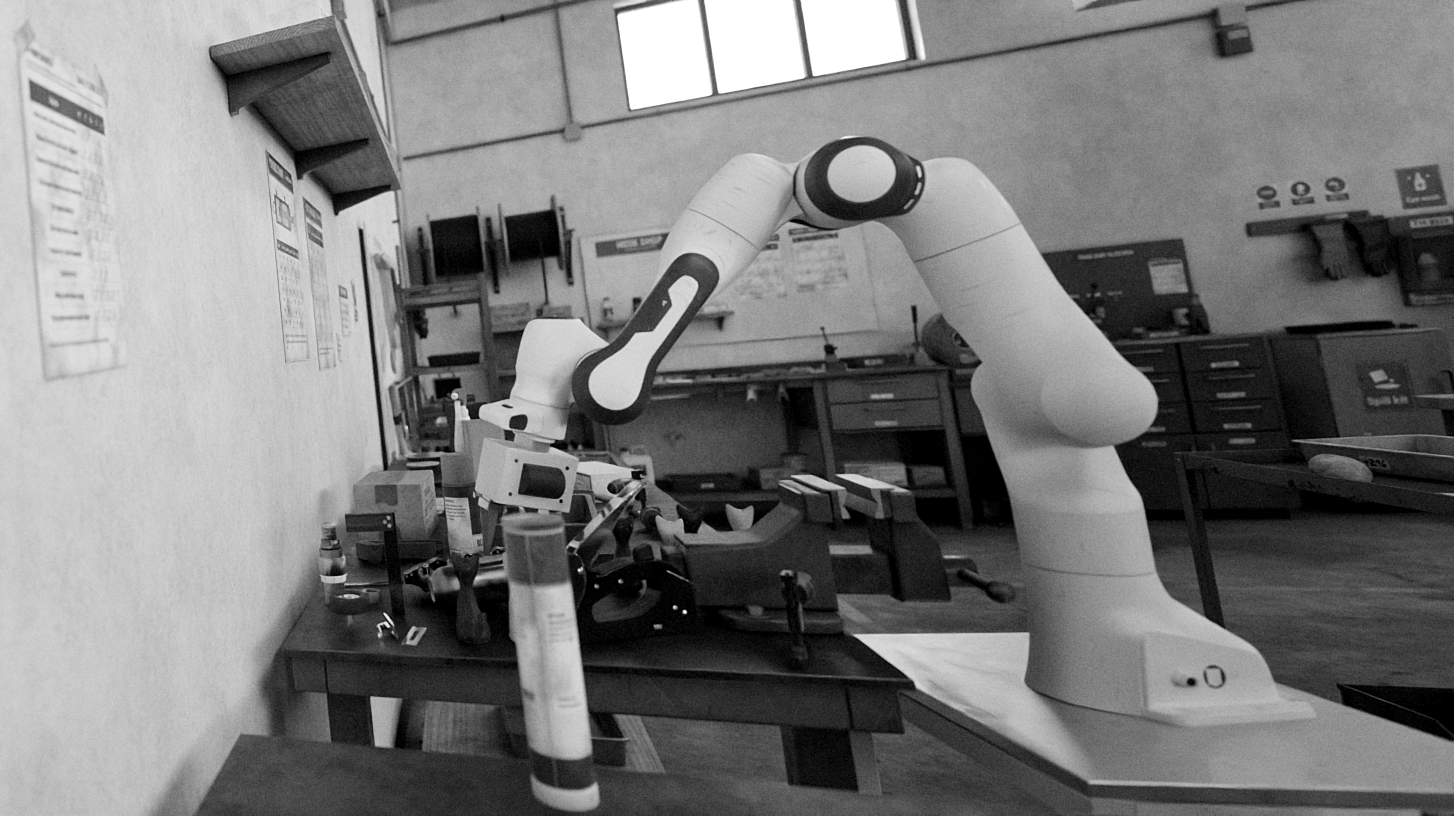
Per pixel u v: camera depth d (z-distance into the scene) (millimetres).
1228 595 3701
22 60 784
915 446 5710
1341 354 4749
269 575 1459
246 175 1634
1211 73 5248
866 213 1102
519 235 6395
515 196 6852
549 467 1345
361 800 821
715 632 1174
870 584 1152
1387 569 3835
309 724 1625
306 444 1912
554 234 6304
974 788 2434
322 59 1486
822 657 1057
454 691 1181
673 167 6408
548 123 6783
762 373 6087
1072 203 5475
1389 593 3561
